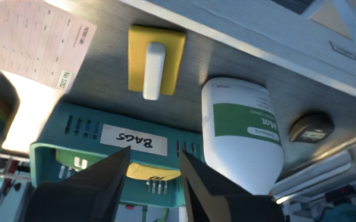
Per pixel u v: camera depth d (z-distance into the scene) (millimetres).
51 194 86
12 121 490
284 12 427
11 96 440
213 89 376
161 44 324
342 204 2432
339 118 467
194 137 501
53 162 555
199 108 453
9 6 308
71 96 436
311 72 363
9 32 337
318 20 1283
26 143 566
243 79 395
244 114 353
